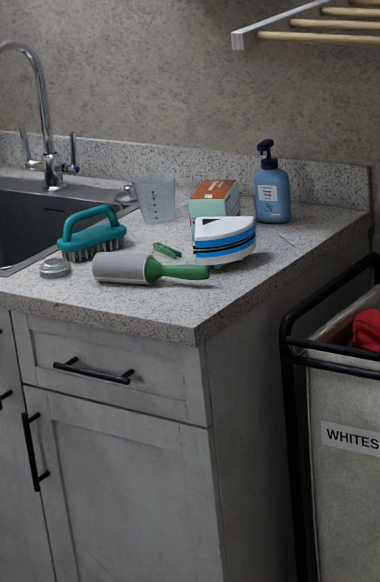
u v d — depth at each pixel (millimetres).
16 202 3003
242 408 2372
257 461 2442
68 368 2373
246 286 2331
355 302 2513
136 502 2478
